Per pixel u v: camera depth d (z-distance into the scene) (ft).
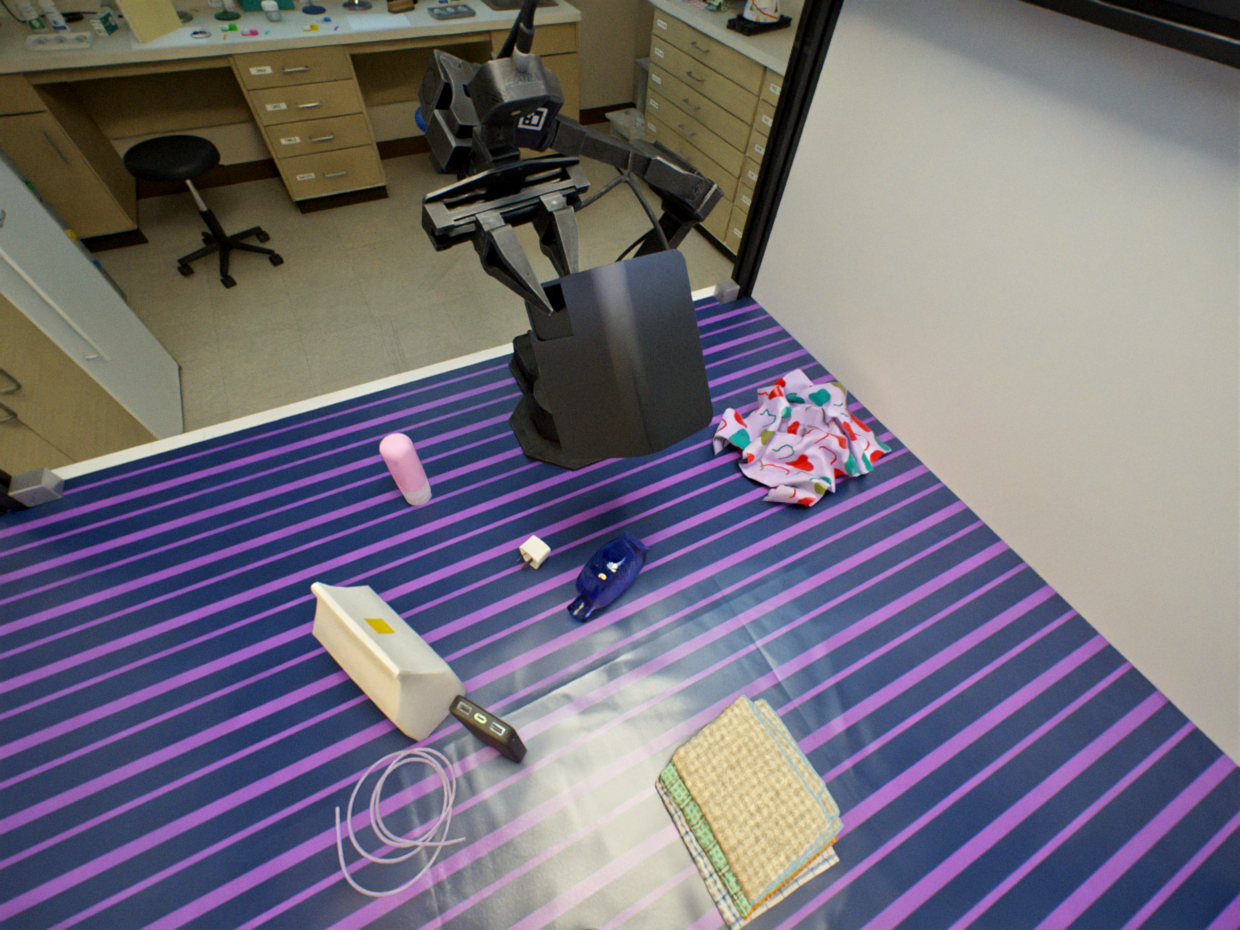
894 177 2.528
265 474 2.678
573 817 1.875
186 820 1.820
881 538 2.628
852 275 2.935
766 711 2.082
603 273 1.393
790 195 3.145
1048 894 1.815
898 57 2.330
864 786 1.978
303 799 1.870
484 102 1.203
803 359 3.408
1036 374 2.255
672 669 2.197
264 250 8.029
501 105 1.176
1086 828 1.936
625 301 1.423
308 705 2.050
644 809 1.899
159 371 6.034
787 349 3.460
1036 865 1.862
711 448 2.923
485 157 1.383
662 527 2.604
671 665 2.206
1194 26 1.494
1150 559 2.112
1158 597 2.132
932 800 1.962
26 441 3.538
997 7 1.959
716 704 2.123
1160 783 2.037
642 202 1.985
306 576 2.363
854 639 2.312
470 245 8.839
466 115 1.391
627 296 1.422
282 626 2.226
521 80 1.176
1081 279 2.003
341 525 2.525
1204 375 1.789
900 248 2.622
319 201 9.132
